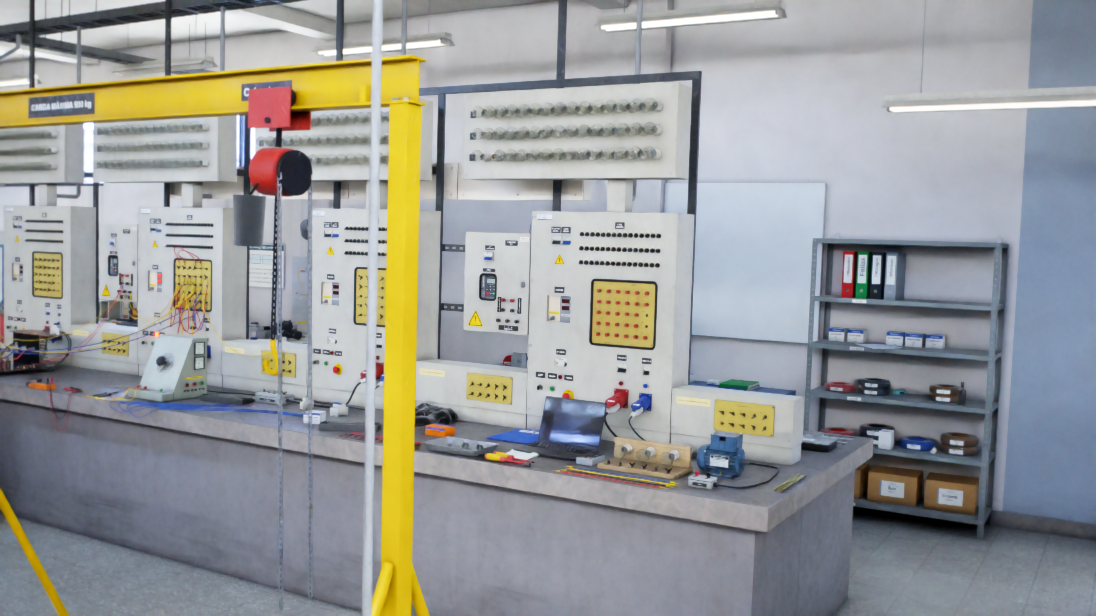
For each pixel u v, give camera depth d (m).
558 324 5.131
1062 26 6.528
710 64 7.741
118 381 6.486
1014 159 6.709
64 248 7.109
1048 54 6.577
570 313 5.094
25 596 4.987
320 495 5.051
